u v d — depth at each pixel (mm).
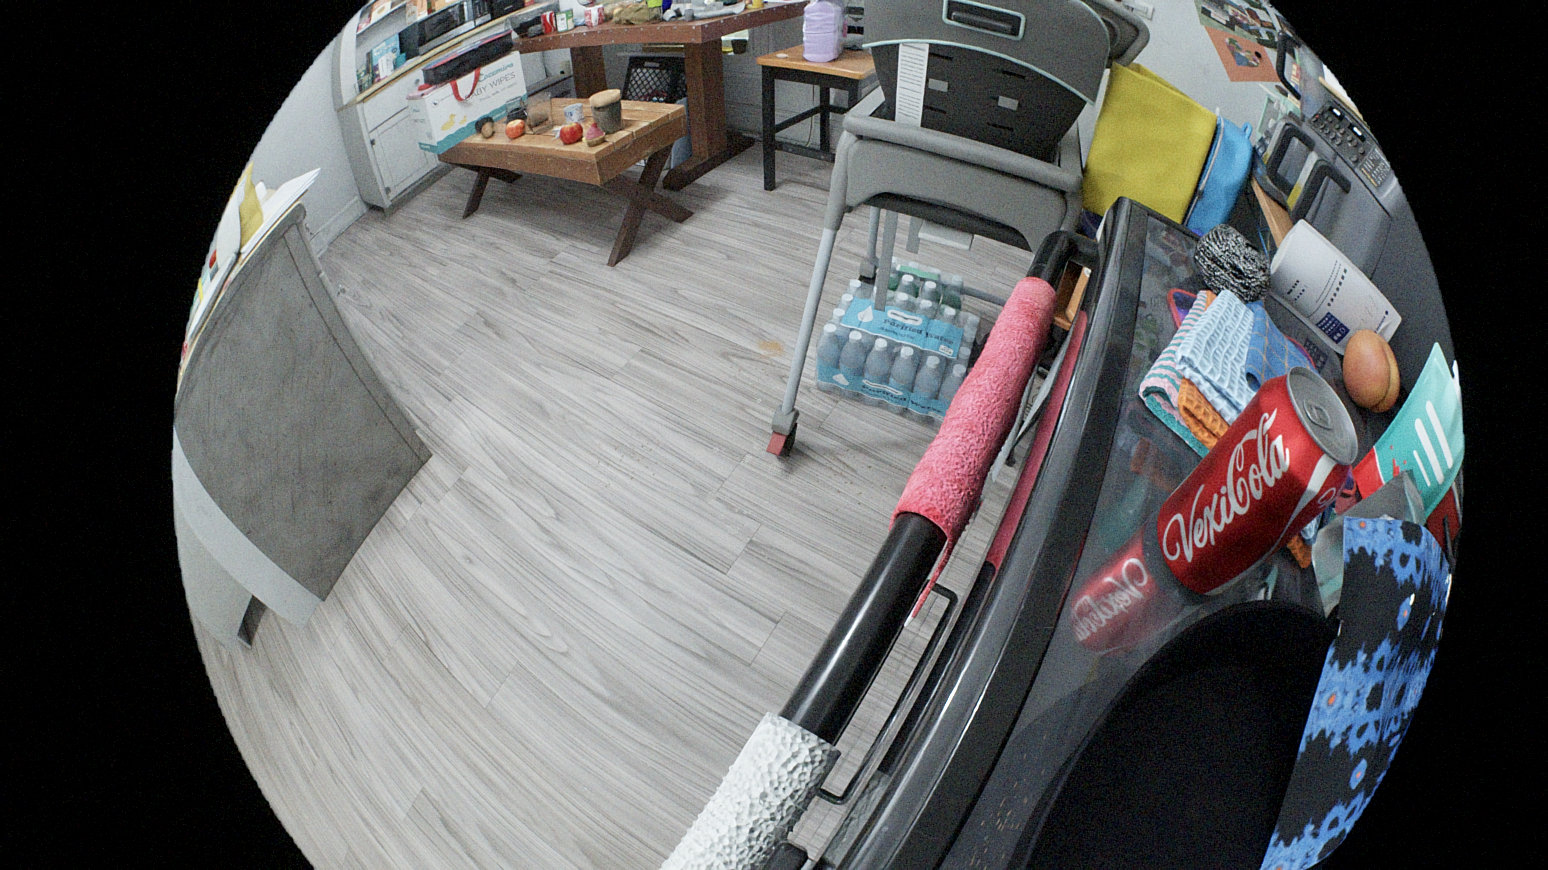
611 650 1092
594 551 1218
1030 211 827
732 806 230
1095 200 830
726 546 1241
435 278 1827
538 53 2406
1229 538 194
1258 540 181
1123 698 162
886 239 1064
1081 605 234
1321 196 391
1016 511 275
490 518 1248
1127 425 295
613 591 1167
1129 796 177
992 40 607
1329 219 359
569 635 1102
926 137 767
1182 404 262
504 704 997
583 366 1534
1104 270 384
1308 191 343
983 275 1824
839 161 894
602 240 1903
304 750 782
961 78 696
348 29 930
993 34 595
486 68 1475
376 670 983
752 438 1406
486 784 885
